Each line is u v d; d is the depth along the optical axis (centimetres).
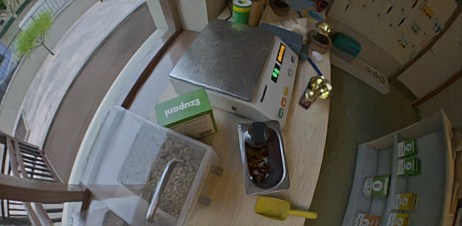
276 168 37.0
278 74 44.4
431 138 44.3
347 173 113.9
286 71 46.7
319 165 42.2
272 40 45.2
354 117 133.8
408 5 43.6
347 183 110.6
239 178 41.4
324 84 44.7
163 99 50.1
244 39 44.6
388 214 53.9
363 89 147.4
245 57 41.8
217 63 41.0
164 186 15.0
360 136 126.2
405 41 74.8
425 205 31.7
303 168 42.0
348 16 108.5
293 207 38.1
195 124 33.7
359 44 121.6
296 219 36.7
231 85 38.4
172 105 29.9
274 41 46.6
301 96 50.1
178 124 30.3
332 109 136.7
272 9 67.1
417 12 41.4
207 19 64.1
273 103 41.6
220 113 48.2
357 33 121.3
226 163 42.9
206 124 36.2
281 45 47.9
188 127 33.8
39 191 19.4
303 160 42.9
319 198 107.8
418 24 48.4
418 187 45.3
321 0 68.3
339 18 117.3
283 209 37.6
